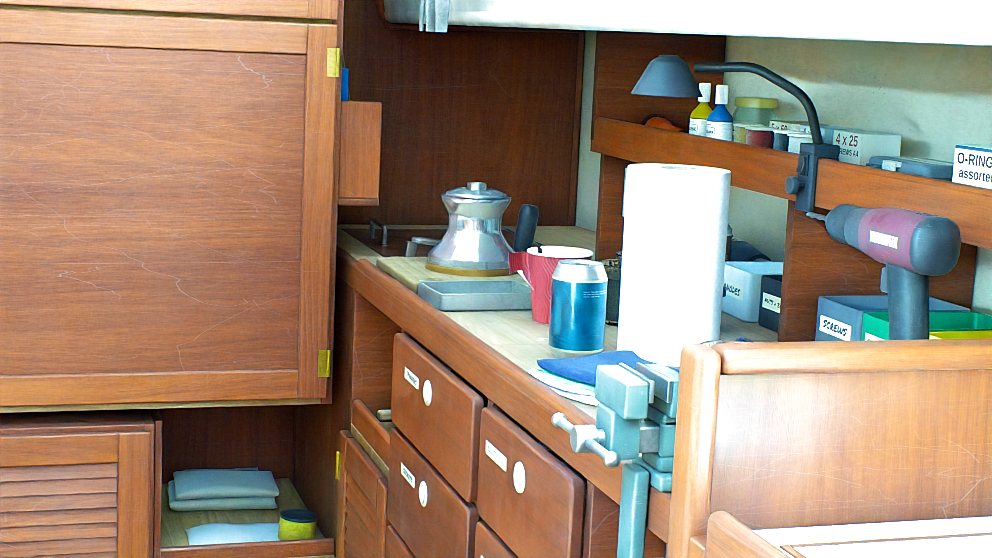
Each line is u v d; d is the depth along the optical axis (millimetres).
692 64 2594
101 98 2355
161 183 2403
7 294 2362
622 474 1353
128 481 2440
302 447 2934
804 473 1172
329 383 2549
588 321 1814
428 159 3033
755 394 1148
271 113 2435
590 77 3063
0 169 2329
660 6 1698
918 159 1808
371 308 2497
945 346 1187
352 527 2452
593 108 2566
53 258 2373
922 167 1727
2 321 2366
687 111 2605
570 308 1812
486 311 2129
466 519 1821
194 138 2406
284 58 2427
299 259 2487
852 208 1620
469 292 2231
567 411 1539
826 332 1932
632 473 1332
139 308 2425
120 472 2433
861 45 2284
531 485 1593
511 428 1667
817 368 1152
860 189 1762
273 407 3023
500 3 2247
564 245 2830
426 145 3027
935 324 1876
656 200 1805
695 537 1141
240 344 2482
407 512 2091
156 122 2385
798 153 2015
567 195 3131
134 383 2437
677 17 1654
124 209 2393
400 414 2127
